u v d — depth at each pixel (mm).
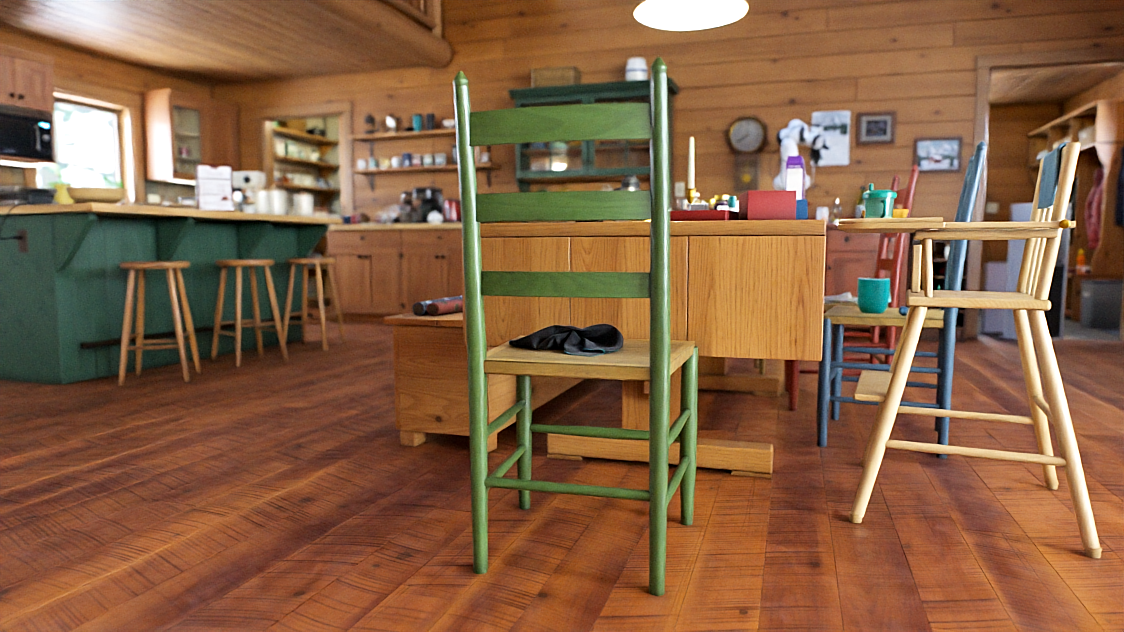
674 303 1775
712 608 1344
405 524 1761
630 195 1304
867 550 1600
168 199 6942
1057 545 1613
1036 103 8277
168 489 2009
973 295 1783
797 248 1672
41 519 1774
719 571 1500
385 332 5855
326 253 8685
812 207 5709
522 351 1566
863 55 5484
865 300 2483
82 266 3644
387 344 5116
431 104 6658
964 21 5248
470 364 1445
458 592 1410
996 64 5193
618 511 1849
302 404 3128
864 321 2361
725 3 2766
